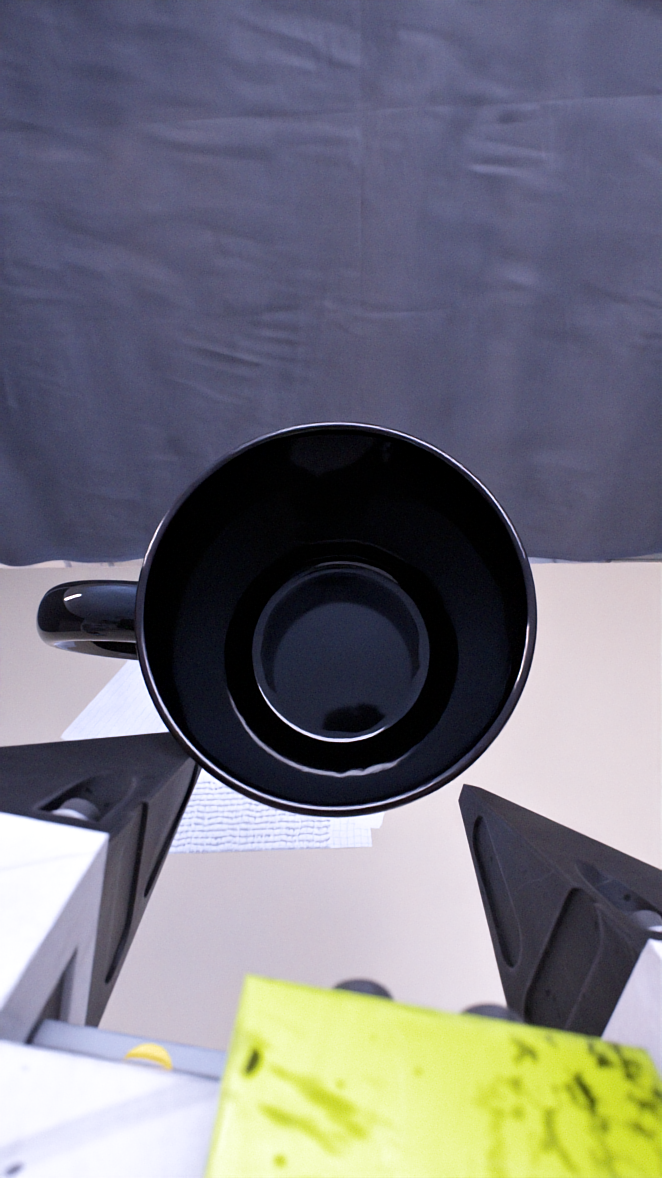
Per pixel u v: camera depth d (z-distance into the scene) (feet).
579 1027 0.213
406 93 1.305
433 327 1.634
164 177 1.439
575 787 1.277
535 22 1.241
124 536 2.178
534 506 2.018
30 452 1.959
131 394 1.829
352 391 1.773
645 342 1.623
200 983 0.971
